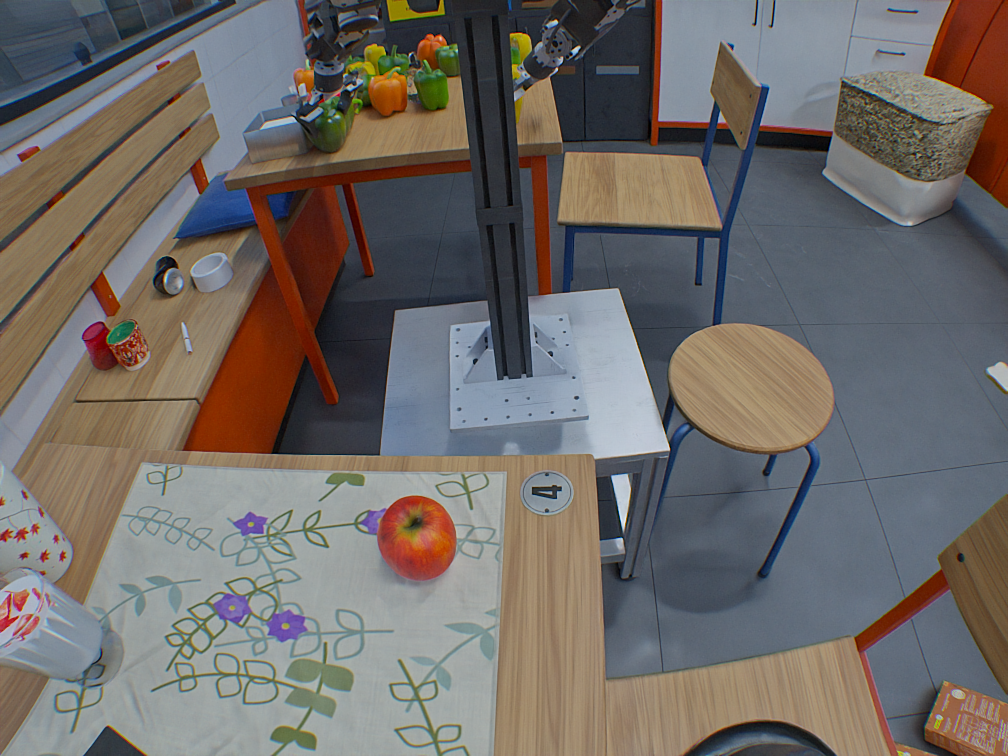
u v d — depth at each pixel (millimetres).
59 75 7763
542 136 1077
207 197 1506
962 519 1188
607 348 1037
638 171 1540
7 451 935
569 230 1399
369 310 1925
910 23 2101
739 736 573
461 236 2204
